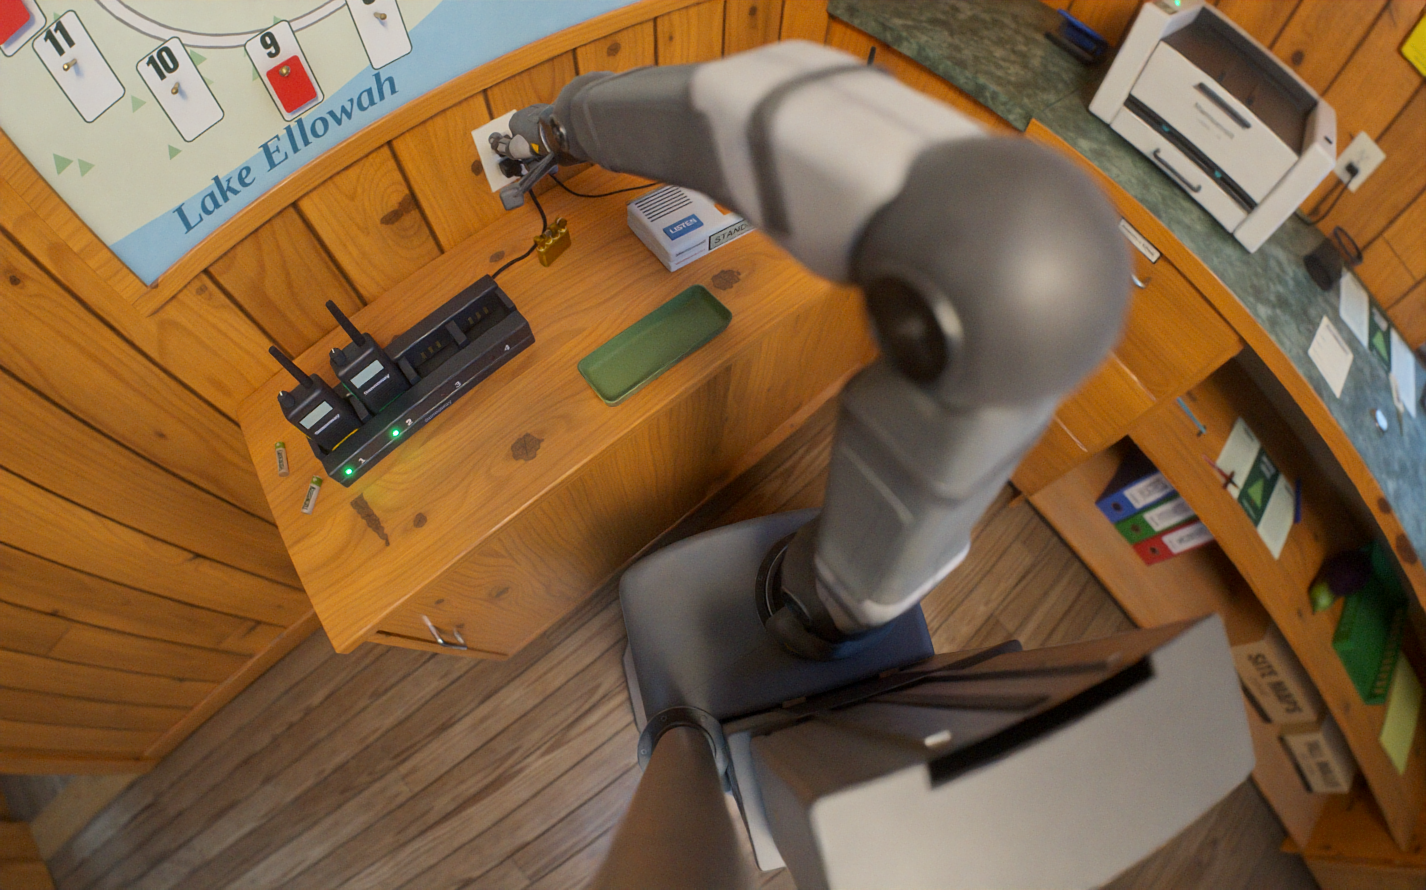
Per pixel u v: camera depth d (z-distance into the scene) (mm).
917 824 184
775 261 789
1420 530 456
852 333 1238
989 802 186
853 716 342
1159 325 769
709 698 528
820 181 187
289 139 488
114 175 353
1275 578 840
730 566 581
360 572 603
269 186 509
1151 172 706
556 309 751
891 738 251
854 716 341
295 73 426
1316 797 919
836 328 1126
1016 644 436
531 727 1208
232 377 655
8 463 407
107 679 761
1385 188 535
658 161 295
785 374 1120
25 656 546
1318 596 776
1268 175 537
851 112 184
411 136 614
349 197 614
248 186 488
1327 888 746
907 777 192
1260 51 563
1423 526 459
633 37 716
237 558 896
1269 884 905
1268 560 856
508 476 656
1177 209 673
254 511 858
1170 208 672
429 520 631
